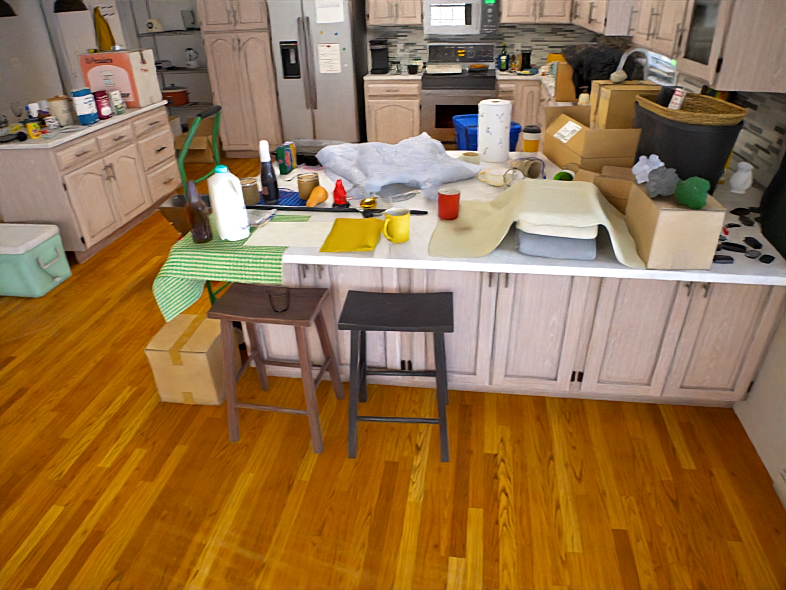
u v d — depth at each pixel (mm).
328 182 2367
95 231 3795
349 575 1692
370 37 5766
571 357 2180
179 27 5988
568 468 2053
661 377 2166
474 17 5165
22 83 5884
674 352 2113
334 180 2381
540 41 5531
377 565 1721
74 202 3560
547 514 1873
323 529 1846
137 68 4157
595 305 2063
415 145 2421
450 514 1888
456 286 2088
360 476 2051
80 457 2154
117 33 7457
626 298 2006
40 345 2882
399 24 5370
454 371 2318
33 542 1799
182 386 2377
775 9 1764
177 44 6092
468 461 2102
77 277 3598
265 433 2265
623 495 1930
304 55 5186
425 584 1659
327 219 1980
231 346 2048
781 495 1866
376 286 2147
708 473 1999
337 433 2257
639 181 1648
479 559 1730
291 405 2418
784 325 1948
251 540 1811
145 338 2921
